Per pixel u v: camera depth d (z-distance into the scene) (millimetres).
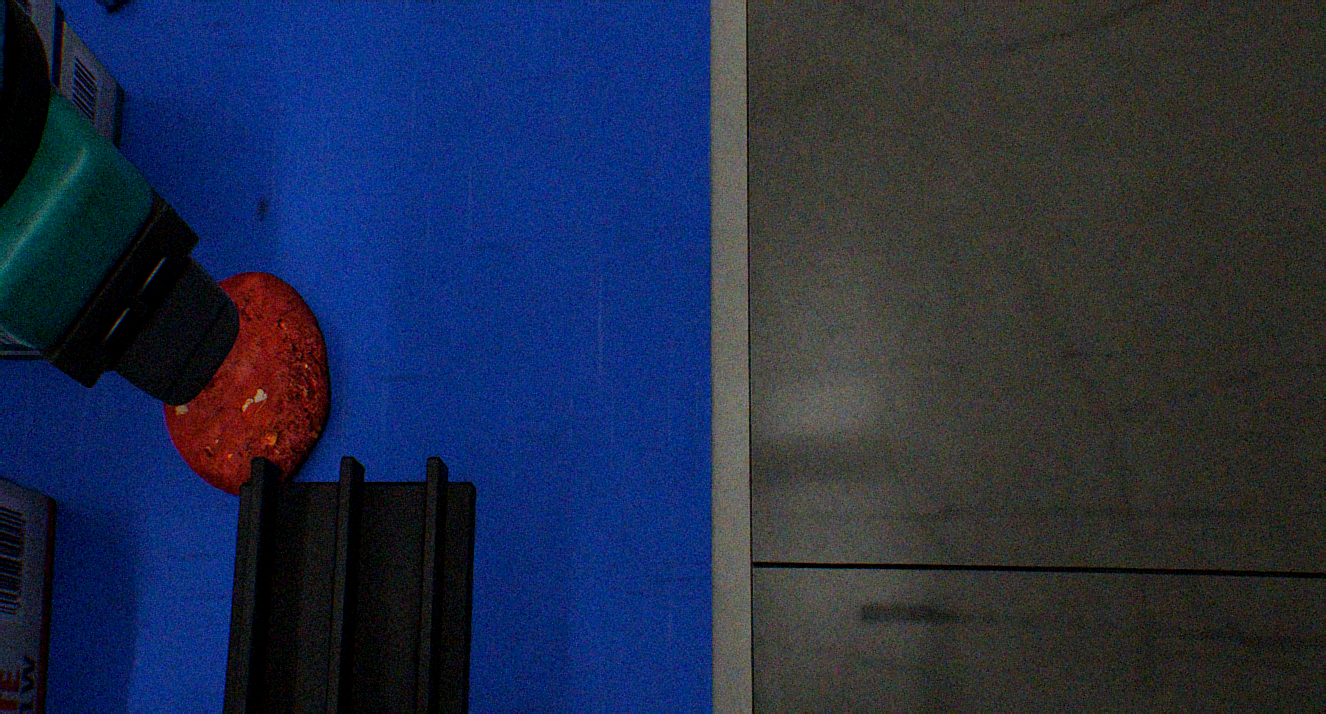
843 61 1582
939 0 1596
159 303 433
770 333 1518
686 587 564
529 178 601
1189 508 1474
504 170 602
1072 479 1481
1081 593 1457
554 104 608
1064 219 1540
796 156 1560
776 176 1555
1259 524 1470
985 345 1512
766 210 1547
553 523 570
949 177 1552
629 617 562
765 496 1481
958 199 1547
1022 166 1554
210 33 616
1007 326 1516
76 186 376
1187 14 1587
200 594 566
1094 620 1451
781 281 1530
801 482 1484
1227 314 1516
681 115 606
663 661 558
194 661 560
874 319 1520
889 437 1493
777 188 1552
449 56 613
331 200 600
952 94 1572
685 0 617
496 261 593
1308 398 1496
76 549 570
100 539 571
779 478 1485
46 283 381
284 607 514
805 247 1538
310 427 566
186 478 576
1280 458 1484
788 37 1589
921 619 1453
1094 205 1543
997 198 1546
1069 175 1551
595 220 597
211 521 572
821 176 1555
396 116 607
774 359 1512
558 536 569
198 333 458
